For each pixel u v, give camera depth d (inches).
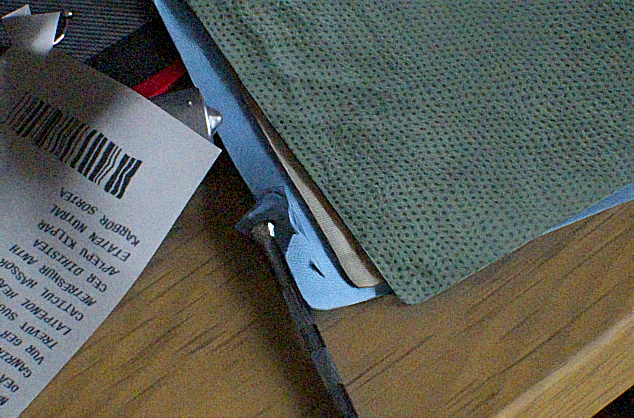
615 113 15.46
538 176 15.13
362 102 15.57
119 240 14.79
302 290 14.49
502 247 14.77
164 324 14.59
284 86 15.62
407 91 15.63
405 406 14.16
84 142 14.89
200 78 15.71
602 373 14.94
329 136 15.37
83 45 15.96
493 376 14.28
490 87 15.63
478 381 14.26
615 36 15.91
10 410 14.17
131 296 14.73
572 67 15.74
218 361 14.40
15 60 15.76
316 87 15.63
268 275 14.82
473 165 15.20
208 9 15.96
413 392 14.22
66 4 16.22
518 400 14.18
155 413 14.16
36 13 16.17
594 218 15.06
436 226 14.88
